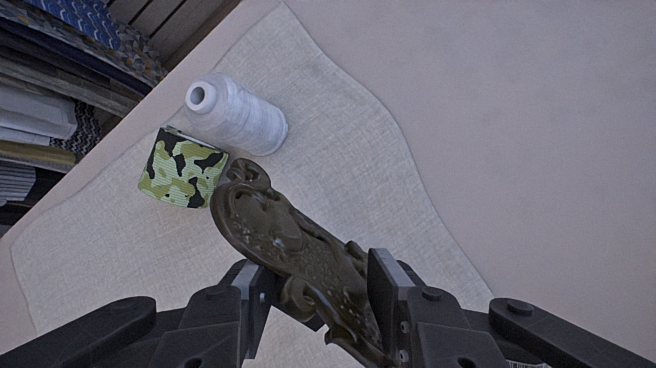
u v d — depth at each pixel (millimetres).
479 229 178
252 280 80
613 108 160
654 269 148
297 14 243
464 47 192
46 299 325
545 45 175
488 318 67
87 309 299
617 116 159
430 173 191
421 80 200
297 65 236
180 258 261
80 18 823
